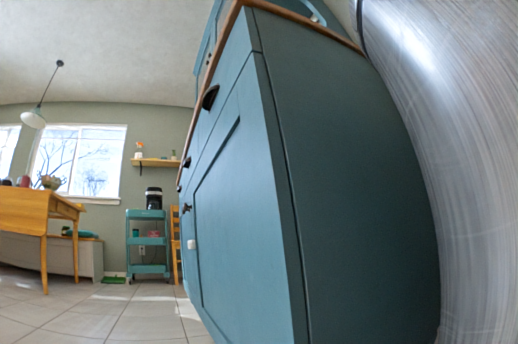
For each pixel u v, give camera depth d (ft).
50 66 5.268
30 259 3.965
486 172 0.210
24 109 6.183
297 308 0.546
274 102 0.818
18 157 5.585
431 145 0.394
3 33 2.622
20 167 5.545
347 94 1.086
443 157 0.346
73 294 3.217
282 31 1.085
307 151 0.775
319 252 0.639
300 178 0.715
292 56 1.001
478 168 0.231
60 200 3.863
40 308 1.823
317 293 0.582
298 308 0.547
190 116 9.882
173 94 8.926
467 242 0.263
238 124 1.093
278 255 0.626
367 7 0.459
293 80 0.913
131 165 7.943
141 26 5.285
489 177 0.203
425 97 0.365
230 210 1.161
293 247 0.617
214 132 1.487
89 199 6.712
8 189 2.655
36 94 6.193
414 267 0.836
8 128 5.687
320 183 0.745
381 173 0.948
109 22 4.721
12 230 2.459
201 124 2.040
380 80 1.477
